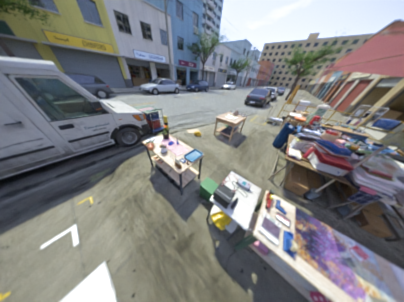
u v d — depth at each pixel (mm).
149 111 3275
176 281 1099
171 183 2070
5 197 1640
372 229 1585
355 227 1666
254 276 1168
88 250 1236
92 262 1162
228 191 1084
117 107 2721
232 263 1238
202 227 1511
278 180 2355
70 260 1162
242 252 1323
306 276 719
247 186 1267
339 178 1576
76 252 1215
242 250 1339
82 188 1854
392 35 596
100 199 1724
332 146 1624
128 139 2808
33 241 1263
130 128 2719
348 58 967
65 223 1429
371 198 1383
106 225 1445
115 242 1310
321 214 1796
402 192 1364
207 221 1578
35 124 1604
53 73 1530
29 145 1624
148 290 1041
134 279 1089
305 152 2103
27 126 1538
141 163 2467
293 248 766
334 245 873
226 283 1113
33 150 1671
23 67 1347
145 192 1882
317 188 2059
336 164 1530
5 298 949
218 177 2295
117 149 2828
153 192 1894
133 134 2867
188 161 1633
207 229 1495
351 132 3357
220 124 4950
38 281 1036
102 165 2326
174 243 1345
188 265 1198
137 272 1129
